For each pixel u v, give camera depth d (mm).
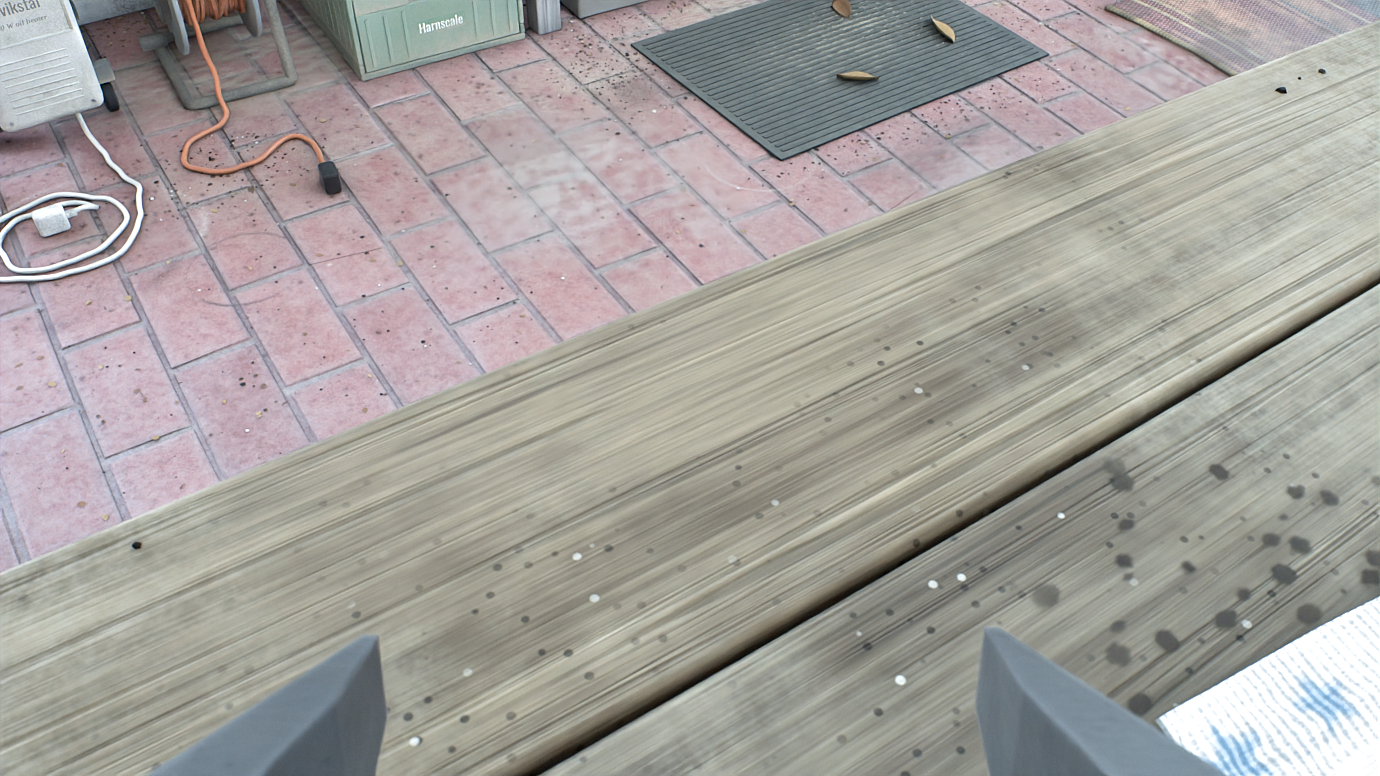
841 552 230
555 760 198
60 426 1352
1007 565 231
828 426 253
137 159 1717
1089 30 2225
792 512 236
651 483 238
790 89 1975
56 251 1567
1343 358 283
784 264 290
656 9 2146
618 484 237
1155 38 2226
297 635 207
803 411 256
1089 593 228
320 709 101
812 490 240
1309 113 363
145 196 1660
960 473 247
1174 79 2122
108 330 1467
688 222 1711
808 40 2098
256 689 199
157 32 1824
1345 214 326
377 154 1769
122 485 1301
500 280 1591
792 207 1760
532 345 1510
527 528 228
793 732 202
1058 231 309
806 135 1882
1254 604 229
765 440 249
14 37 1536
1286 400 271
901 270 292
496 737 197
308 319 1510
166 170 1705
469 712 200
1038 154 333
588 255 1643
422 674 204
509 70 1966
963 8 2232
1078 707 106
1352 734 203
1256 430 263
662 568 224
